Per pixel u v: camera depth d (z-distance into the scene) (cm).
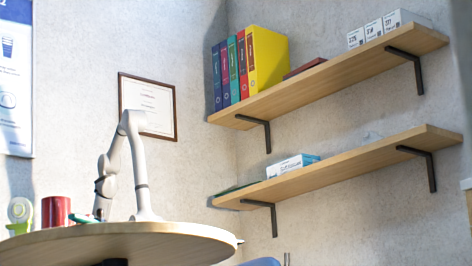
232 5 425.7
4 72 327.9
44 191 328.5
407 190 328.8
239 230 398.4
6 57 330.1
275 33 384.4
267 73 373.8
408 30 307.8
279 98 365.5
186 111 392.4
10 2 337.4
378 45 318.6
